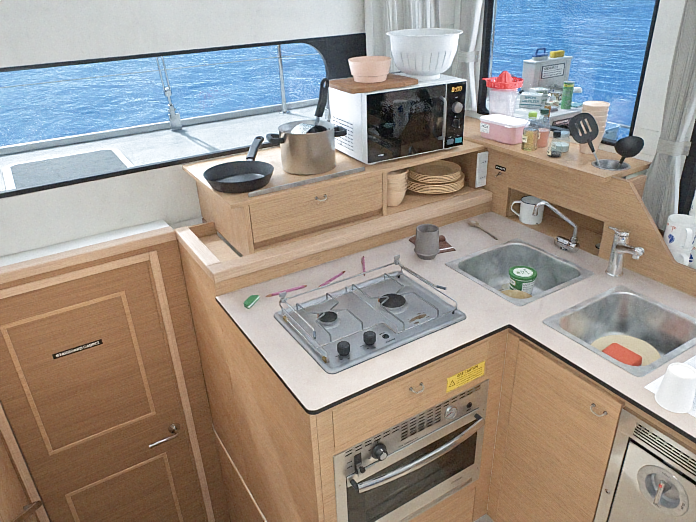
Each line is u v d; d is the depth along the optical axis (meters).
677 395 1.249
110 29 1.839
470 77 2.511
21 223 1.916
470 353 1.581
